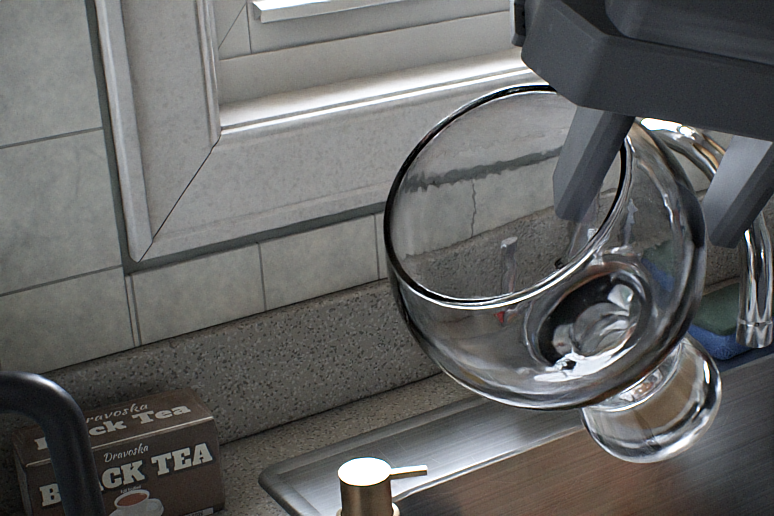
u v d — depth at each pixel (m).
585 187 0.396
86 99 0.917
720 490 1.142
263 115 1.010
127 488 0.910
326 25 1.091
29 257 0.928
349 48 1.103
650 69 0.342
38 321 0.945
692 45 0.339
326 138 1.026
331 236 1.059
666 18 0.333
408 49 1.134
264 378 1.048
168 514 0.931
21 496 0.963
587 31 0.338
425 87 1.076
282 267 1.042
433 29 1.142
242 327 1.024
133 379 0.985
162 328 1.001
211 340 1.012
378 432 1.043
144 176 0.949
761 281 0.896
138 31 0.916
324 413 1.088
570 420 1.048
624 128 0.373
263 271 1.034
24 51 0.885
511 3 0.373
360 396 1.105
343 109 1.031
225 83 1.051
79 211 0.938
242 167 0.993
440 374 1.145
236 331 1.022
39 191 0.918
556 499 1.040
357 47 1.107
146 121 0.938
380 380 1.111
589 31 0.338
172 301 0.999
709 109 0.351
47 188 0.921
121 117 0.923
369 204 1.056
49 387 0.712
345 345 1.081
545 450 1.022
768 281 0.898
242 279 1.026
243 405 1.044
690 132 0.924
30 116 0.899
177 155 0.961
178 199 0.971
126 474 0.906
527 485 1.020
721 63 0.340
